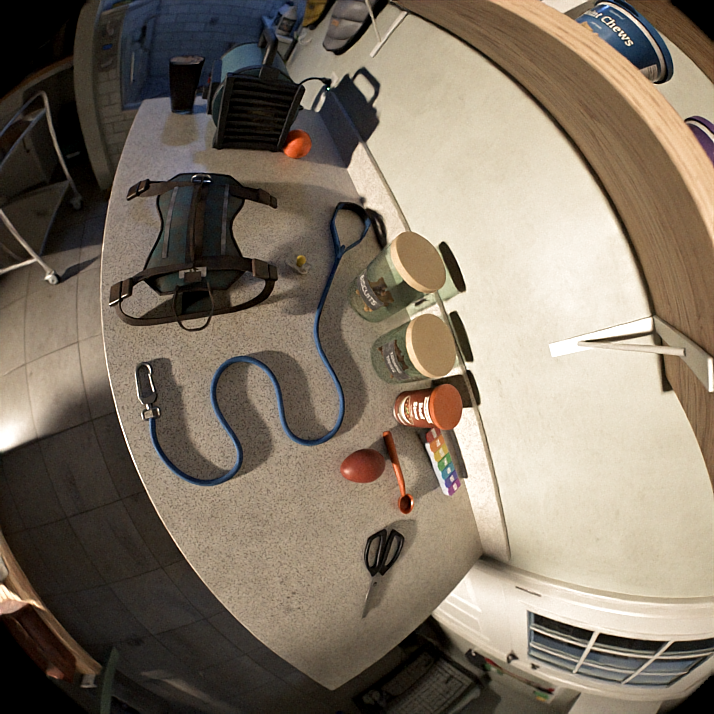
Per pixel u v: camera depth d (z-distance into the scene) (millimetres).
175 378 253
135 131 204
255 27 477
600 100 54
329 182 483
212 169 318
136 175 223
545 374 335
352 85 411
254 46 193
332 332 411
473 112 259
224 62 192
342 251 435
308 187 444
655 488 186
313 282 409
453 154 326
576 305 268
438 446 465
